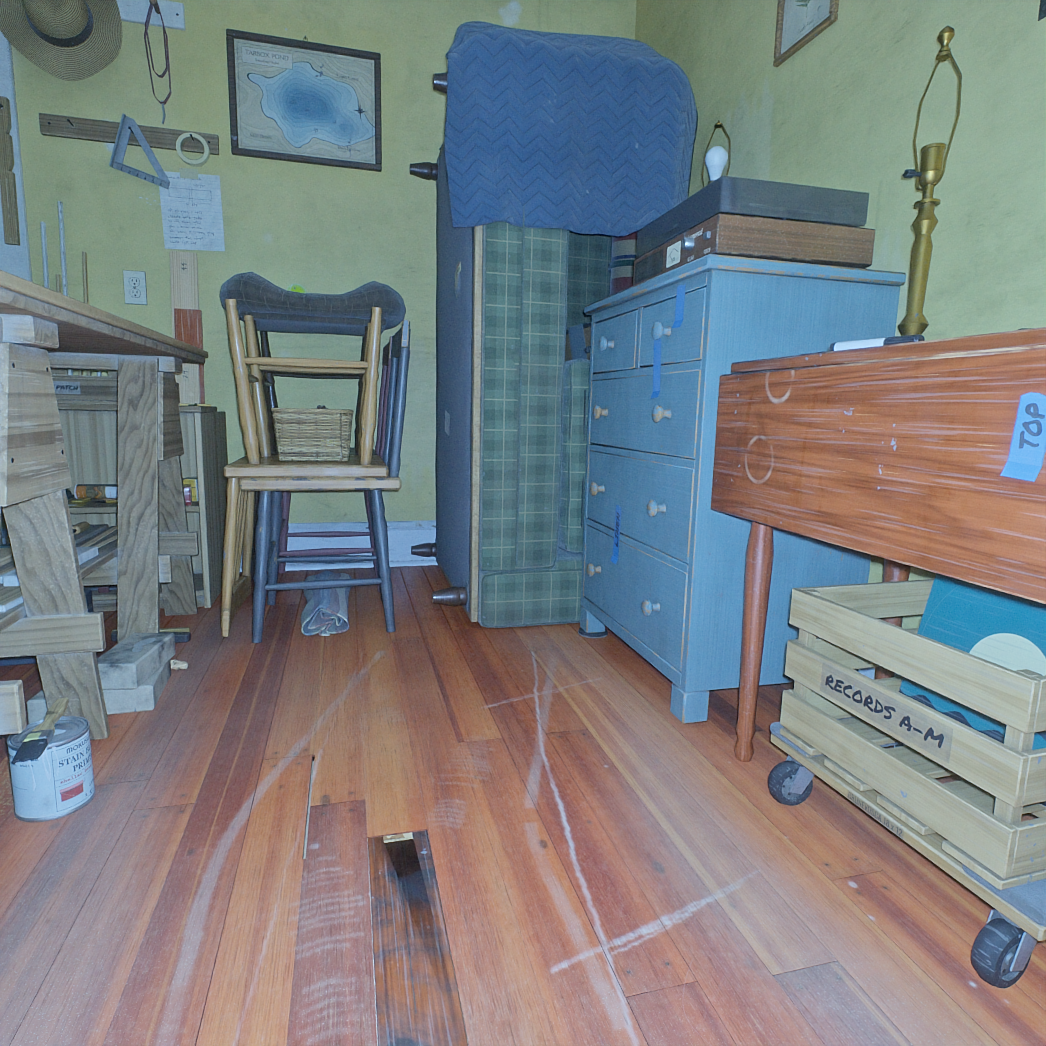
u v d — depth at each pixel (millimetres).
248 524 2108
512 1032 701
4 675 1572
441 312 2433
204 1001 729
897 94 1429
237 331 1706
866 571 1441
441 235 2401
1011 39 1185
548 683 1603
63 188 2275
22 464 946
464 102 1713
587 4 2625
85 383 1953
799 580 1399
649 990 756
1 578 1270
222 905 869
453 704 1476
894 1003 747
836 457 922
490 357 1845
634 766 1236
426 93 2524
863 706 931
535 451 1923
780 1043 696
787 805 1123
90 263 2330
